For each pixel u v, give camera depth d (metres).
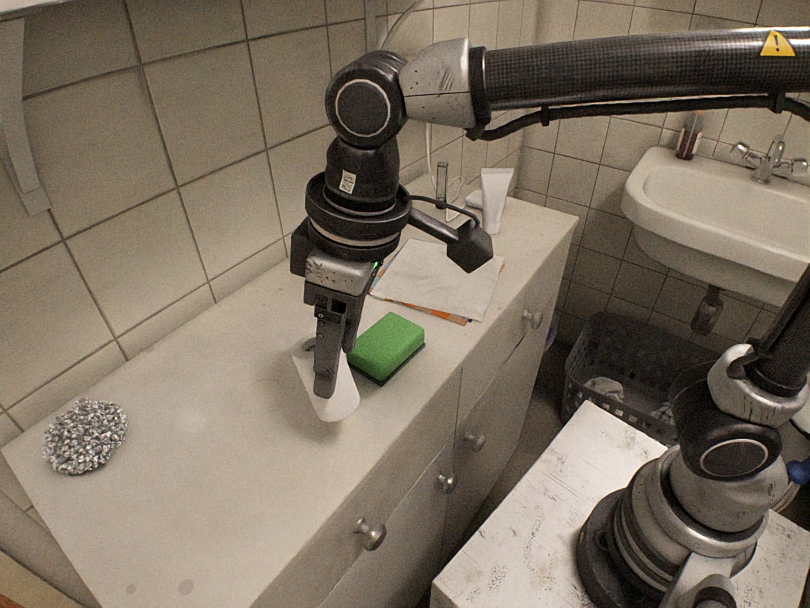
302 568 0.421
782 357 0.275
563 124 1.354
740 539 0.361
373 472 0.467
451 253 0.297
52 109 0.403
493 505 1.287
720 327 1.377
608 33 1.142
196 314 0.650
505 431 1.074
